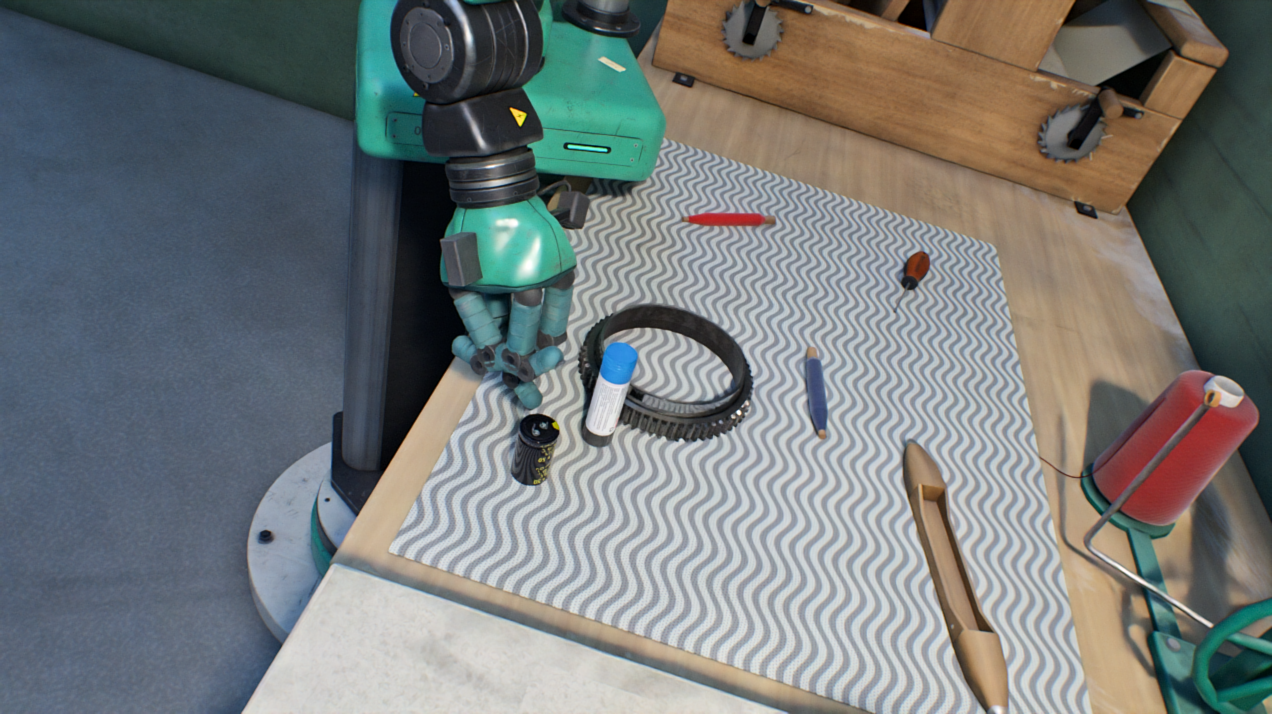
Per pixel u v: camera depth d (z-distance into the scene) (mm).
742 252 1015
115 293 1769
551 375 786
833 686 617
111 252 1854
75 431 1507
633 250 965
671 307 848
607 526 675
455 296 625
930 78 1285
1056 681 666
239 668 1275
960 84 1281
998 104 1287
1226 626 583
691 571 662
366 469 1391
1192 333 1117
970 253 1145
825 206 1147
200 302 1806
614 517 683
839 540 720
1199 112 1273
